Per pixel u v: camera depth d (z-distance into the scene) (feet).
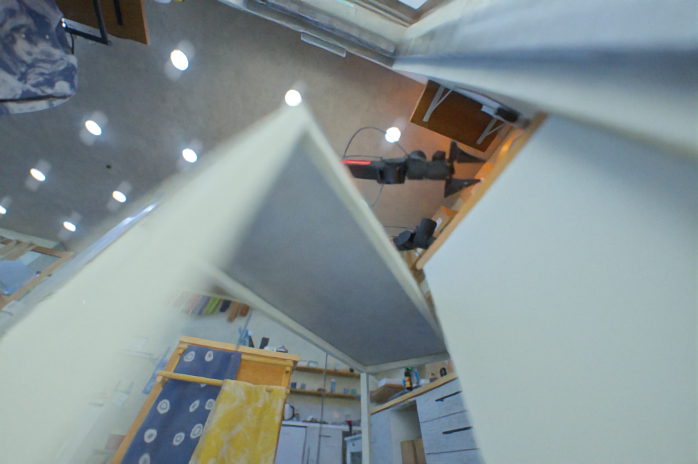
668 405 0.502
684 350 0.504
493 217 1.255
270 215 1.260
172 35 5.291
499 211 1.224
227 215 0.324
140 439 2.283
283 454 7.674
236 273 1.621
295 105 0.805
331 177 1.010
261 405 2.798
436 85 2.854
